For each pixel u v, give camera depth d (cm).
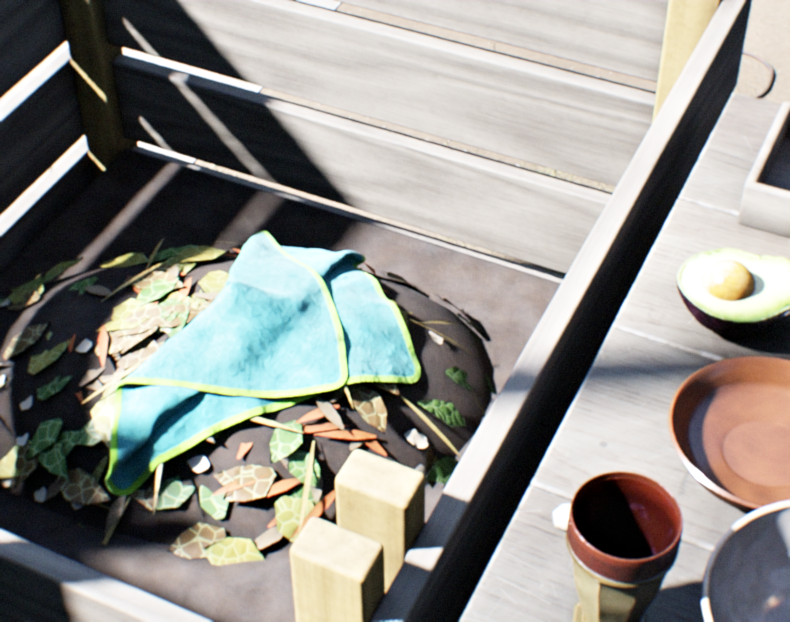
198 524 142.2
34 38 175.3
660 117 122.5
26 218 184.8
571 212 163.3
